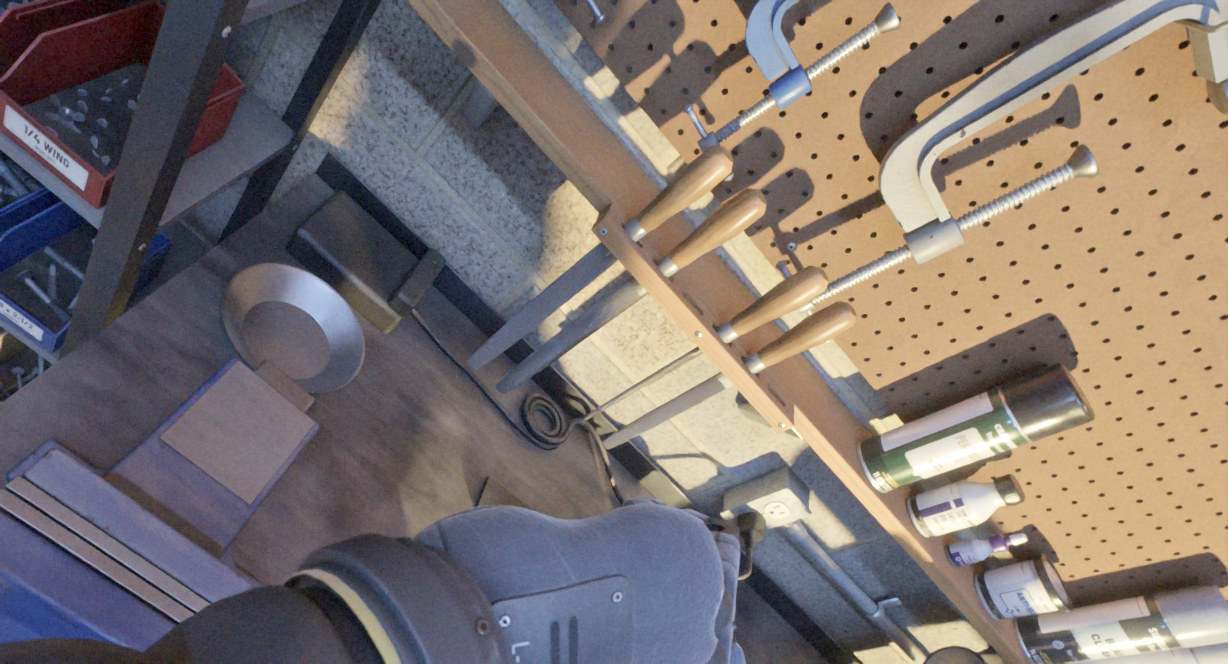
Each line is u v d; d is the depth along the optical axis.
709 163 0.528
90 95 0.611
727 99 0.597
